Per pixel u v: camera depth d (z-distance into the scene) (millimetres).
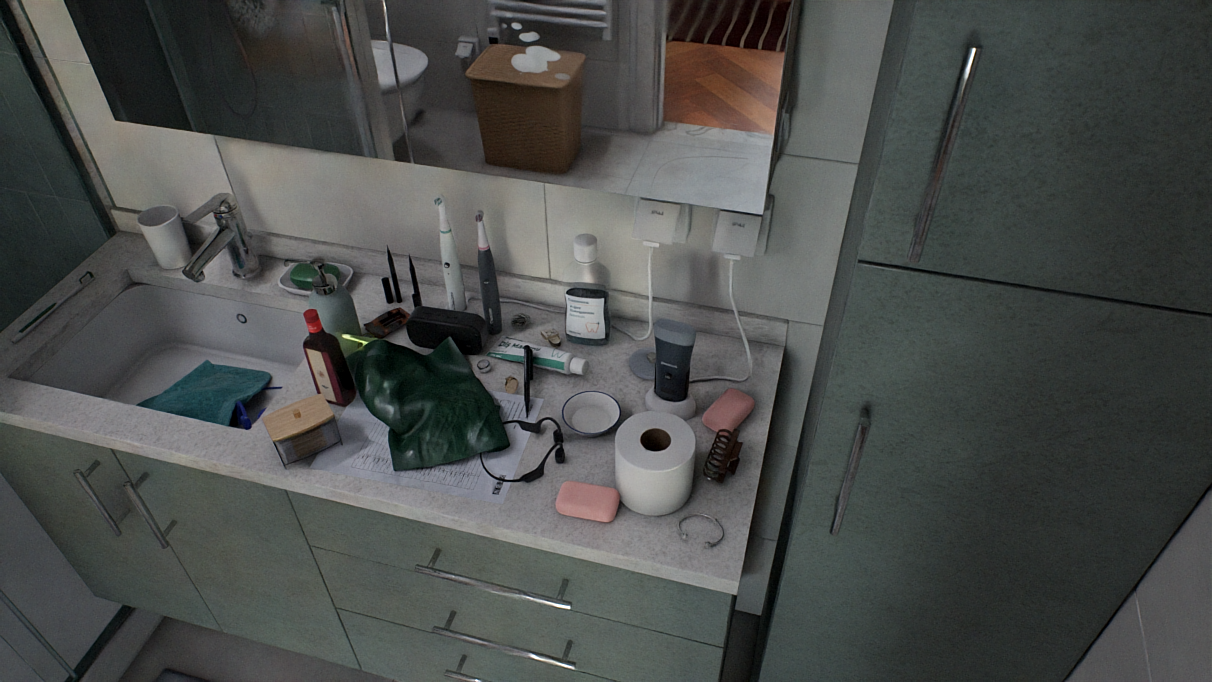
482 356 1446
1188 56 652
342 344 1419
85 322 1556
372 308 1538
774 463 1678
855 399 973
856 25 1092
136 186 1640
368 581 1436
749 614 2050
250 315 1617
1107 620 1109
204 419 1537
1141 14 642
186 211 1649
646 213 1284
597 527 1195
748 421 1335
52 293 1576
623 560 1167
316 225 1581
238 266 1586
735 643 1996
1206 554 913
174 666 1966
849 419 996
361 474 1265
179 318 1675
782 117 1088
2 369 1432
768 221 1267
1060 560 1058
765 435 1314
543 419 1293
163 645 2004
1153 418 881
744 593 2002
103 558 1673
